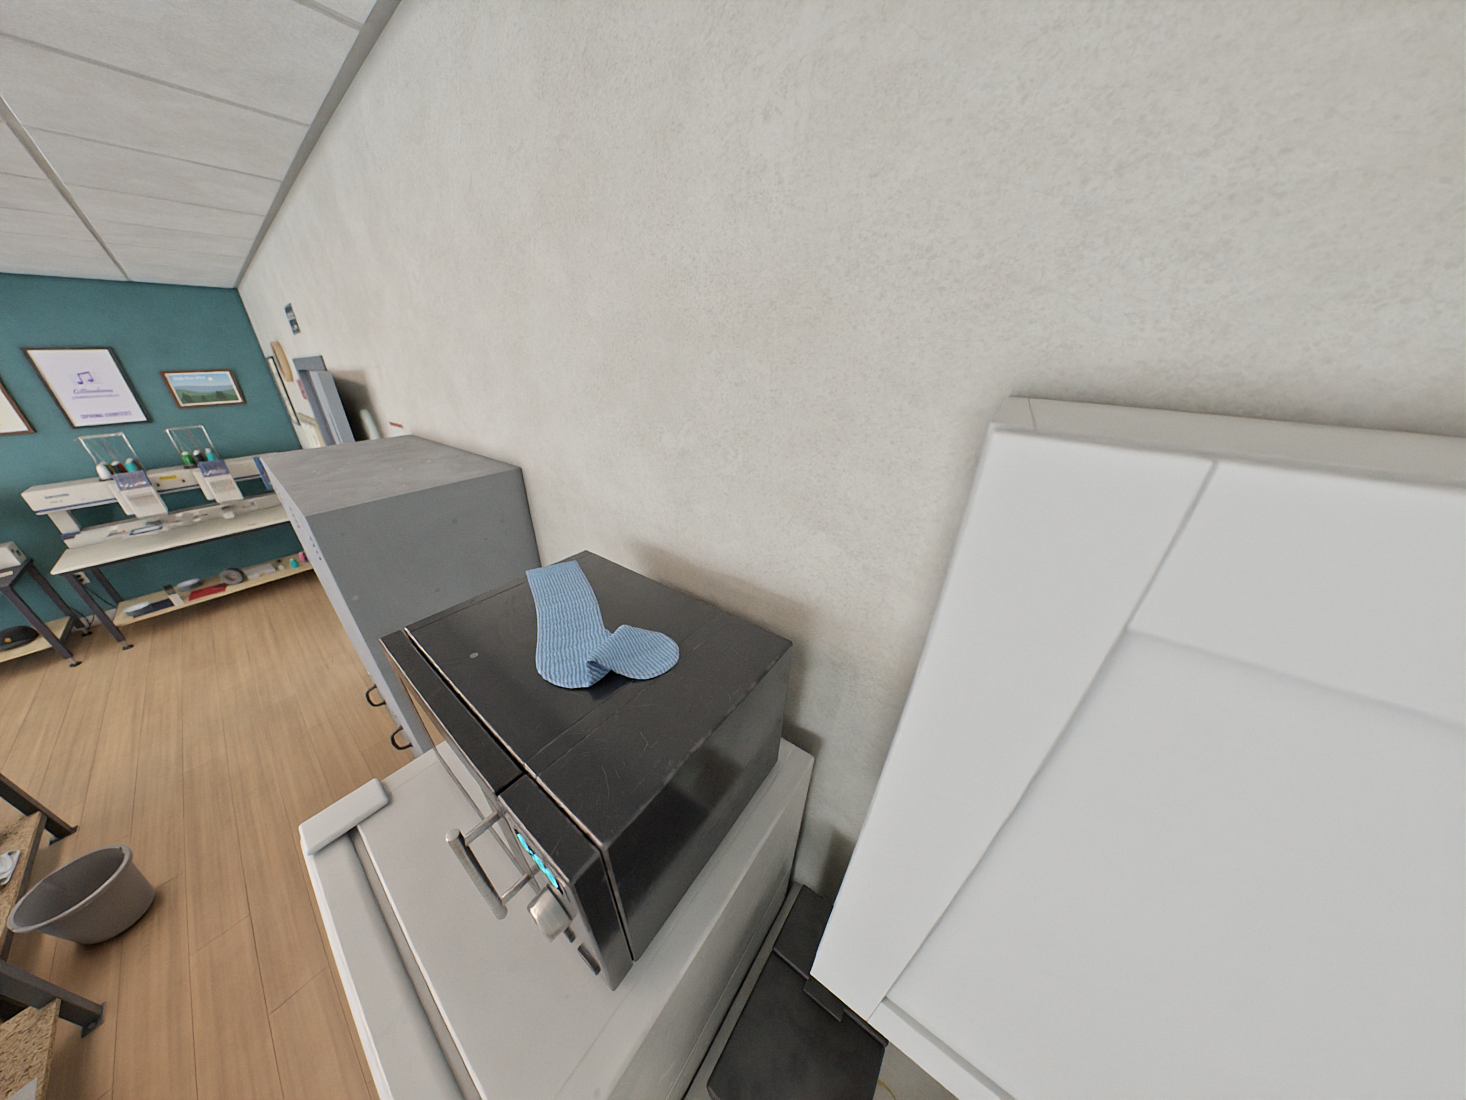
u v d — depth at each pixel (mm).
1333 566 111
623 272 602
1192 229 268
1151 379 310
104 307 2703
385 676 874
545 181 631
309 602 3476
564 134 574
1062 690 172
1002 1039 287
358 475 944
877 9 324
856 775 684
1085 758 182
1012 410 228
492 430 1051
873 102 352
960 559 180
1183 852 169
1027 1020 264
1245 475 116
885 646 560
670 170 496
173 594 3020
